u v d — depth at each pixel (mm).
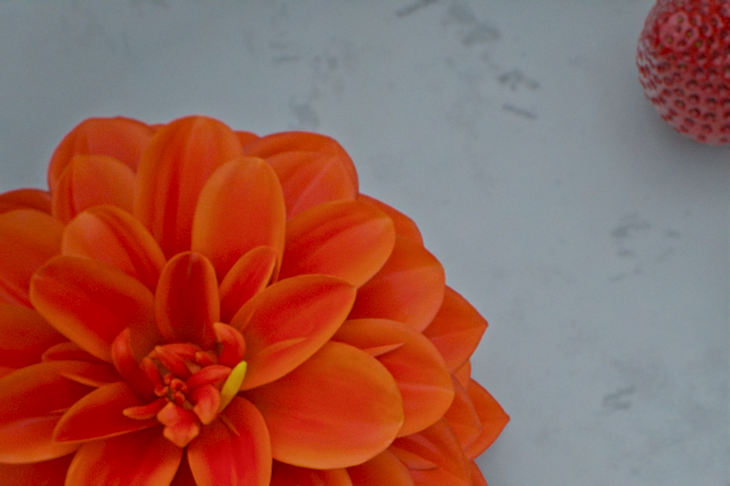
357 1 500
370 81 495
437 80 495
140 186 397
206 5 498
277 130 491
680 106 463
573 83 496
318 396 393
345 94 494
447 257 485
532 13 500
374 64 496
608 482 473
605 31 500
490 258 485
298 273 403
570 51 498
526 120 494
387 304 407
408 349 402
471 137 492
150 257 398
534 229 487
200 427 402
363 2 500
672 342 482
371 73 495
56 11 497
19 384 386
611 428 476
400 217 433
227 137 401
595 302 483
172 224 403
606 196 490
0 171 487
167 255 404
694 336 482
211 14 498
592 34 499
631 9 501
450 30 498
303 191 416
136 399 400
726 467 475
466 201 488
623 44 499
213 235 396
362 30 498
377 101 494
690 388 479
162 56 495
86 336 388
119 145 413
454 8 500
